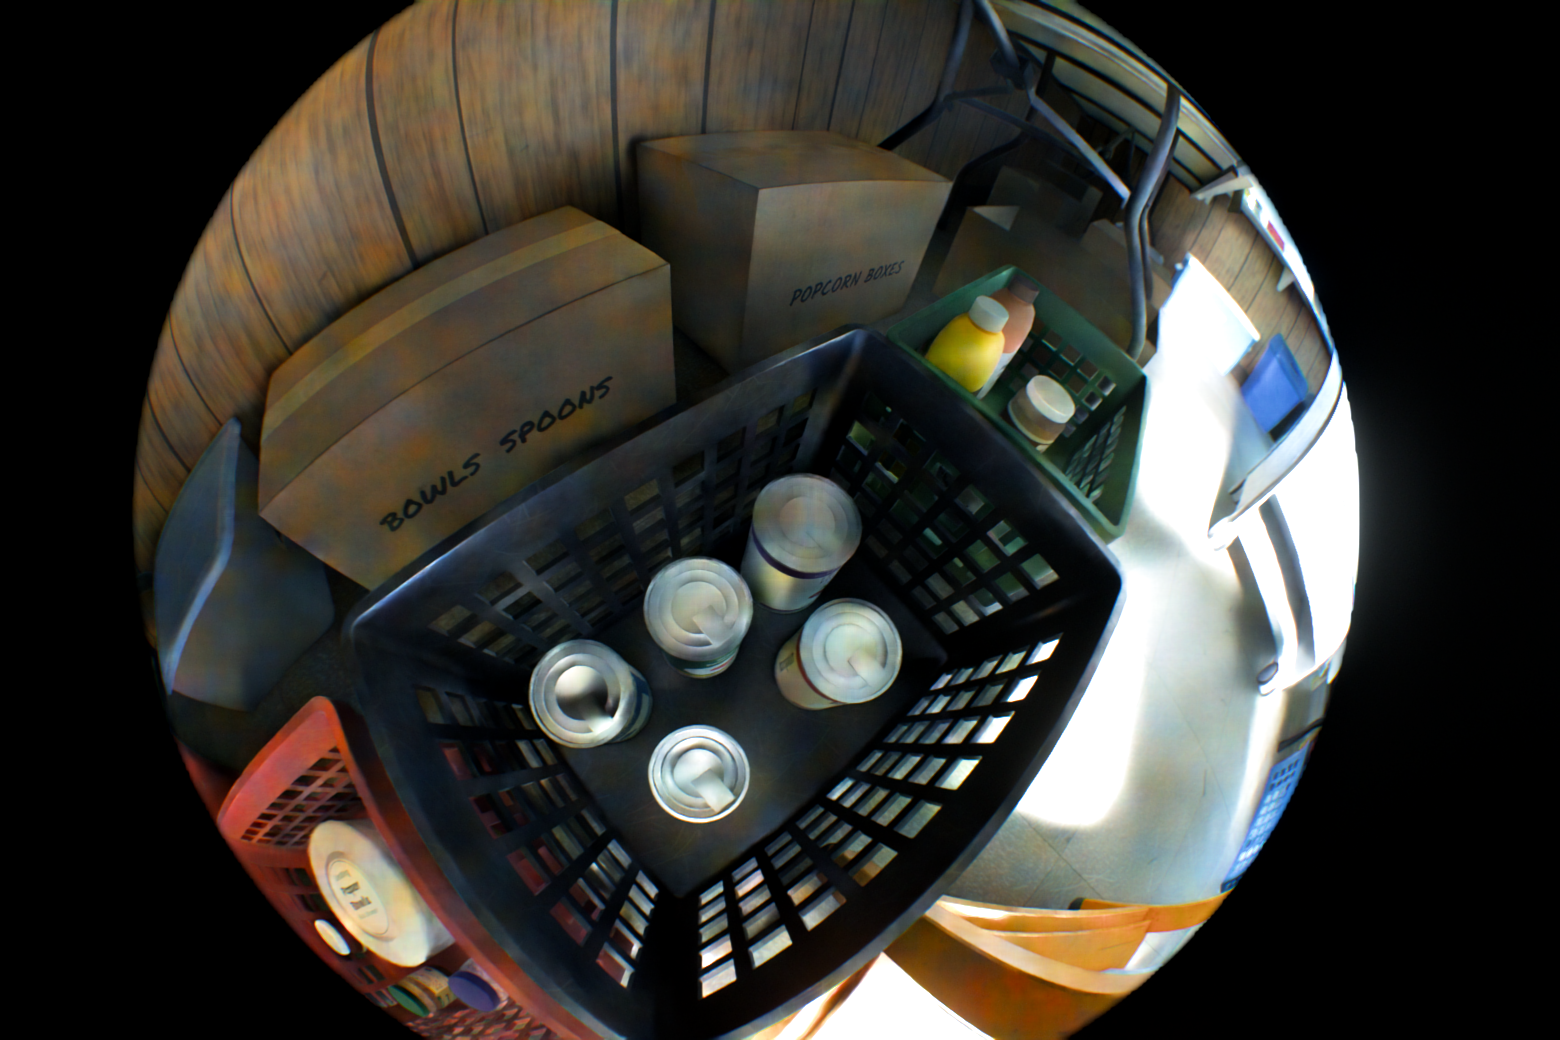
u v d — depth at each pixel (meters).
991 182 1.109
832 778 0.325
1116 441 0.375
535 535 0.201
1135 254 0.343
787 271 0.434
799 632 0.299
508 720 0.324
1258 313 0.789
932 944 0.113
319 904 0.137
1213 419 0.787
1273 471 0.372
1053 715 0.156
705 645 0.271
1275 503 0.462
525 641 0.279
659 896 0.241
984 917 0.168
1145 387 0.366
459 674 0.232
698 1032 0.081
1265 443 0.906
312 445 0.213
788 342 0.550
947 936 0.110
